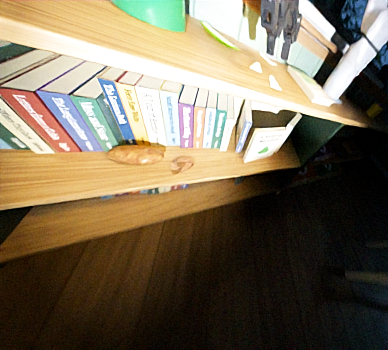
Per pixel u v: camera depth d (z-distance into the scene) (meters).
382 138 1.175
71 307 0.356
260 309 0.529
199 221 0.605
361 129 1.345
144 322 0.394
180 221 0.573
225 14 0.357
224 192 0.684
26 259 0.366
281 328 0.525
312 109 0.353
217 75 0.212
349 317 0.665
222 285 0.518
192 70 0.186
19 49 0.240
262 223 0.738
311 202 1.014
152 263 0.467
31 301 0.337
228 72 0.237
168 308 0.428
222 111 0.398
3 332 0.304
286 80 0.392
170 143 0.425
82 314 0.358
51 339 0.322
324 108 0.409
